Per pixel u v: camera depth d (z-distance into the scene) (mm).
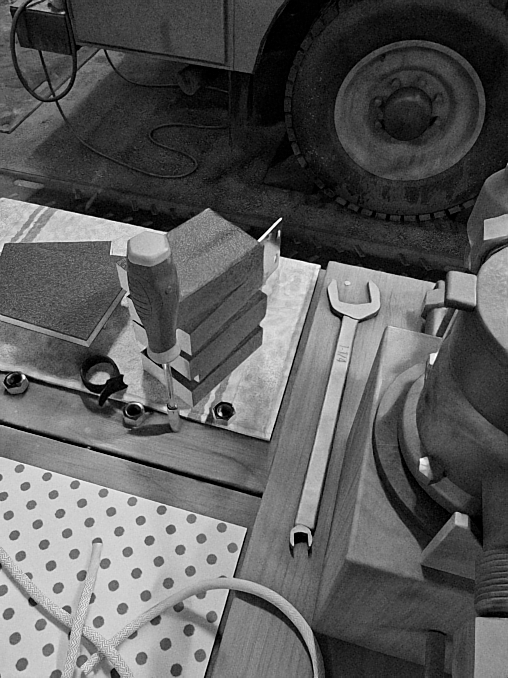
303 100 1779
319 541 405
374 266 1891
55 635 392
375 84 1738
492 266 216
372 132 1862
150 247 330
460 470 242
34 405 513
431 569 251
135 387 523
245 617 371
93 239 651
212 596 411
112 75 2687
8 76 2639
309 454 449
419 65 1651
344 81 1717
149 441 494
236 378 533
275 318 584
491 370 201
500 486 220
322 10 1661
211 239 456
